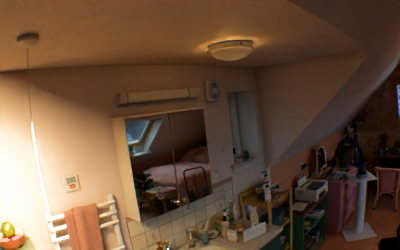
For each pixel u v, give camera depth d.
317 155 3.363
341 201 3.156
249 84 2.611
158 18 0.863
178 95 1.886
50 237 1.224
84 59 1.302
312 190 2.868
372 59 2.152
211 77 2.238
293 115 2.468
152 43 1.213
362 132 4.671
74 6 0.622
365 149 4.654
